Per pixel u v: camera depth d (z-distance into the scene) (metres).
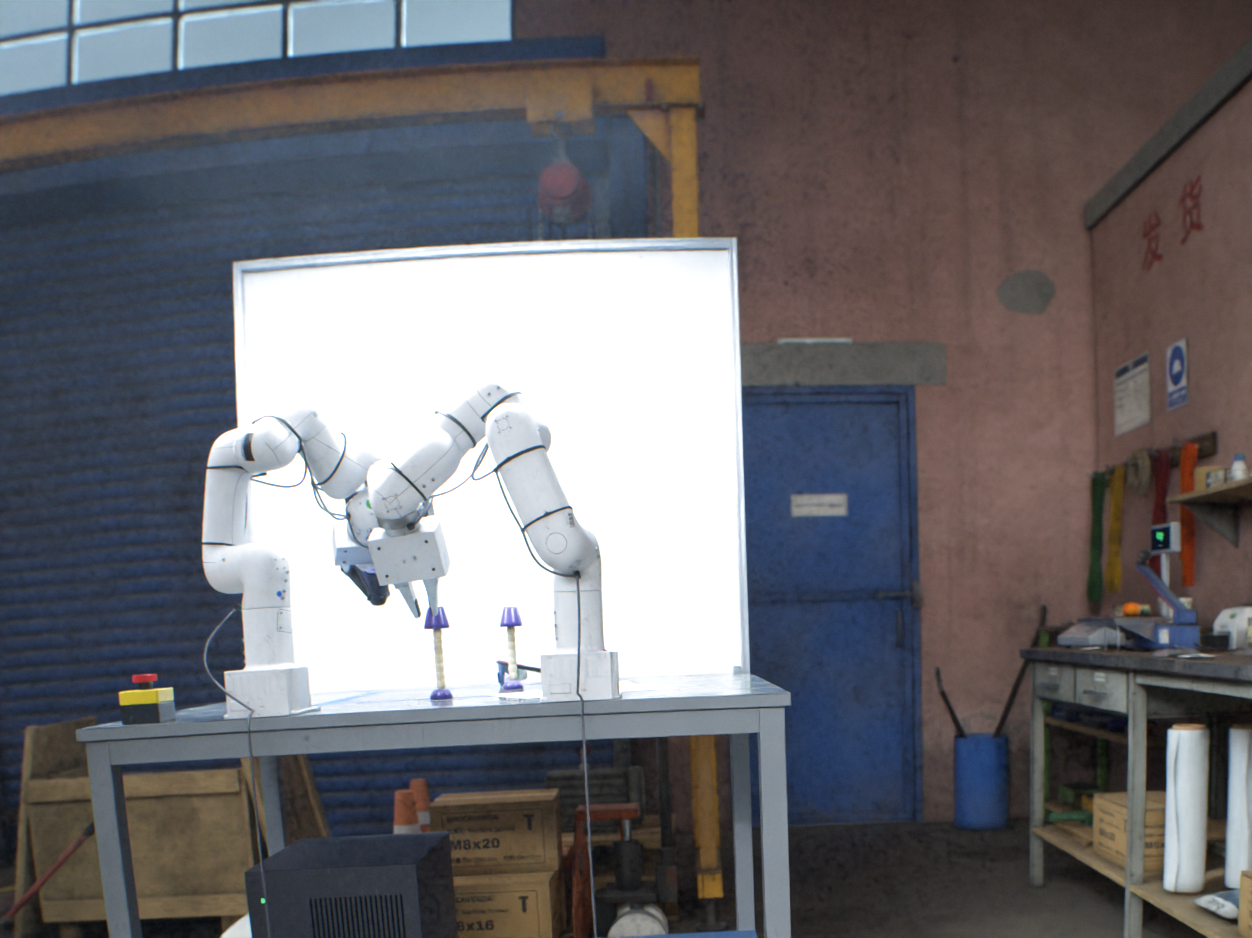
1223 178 3.850
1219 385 4.074
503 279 2.555
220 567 1.834
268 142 4.435
